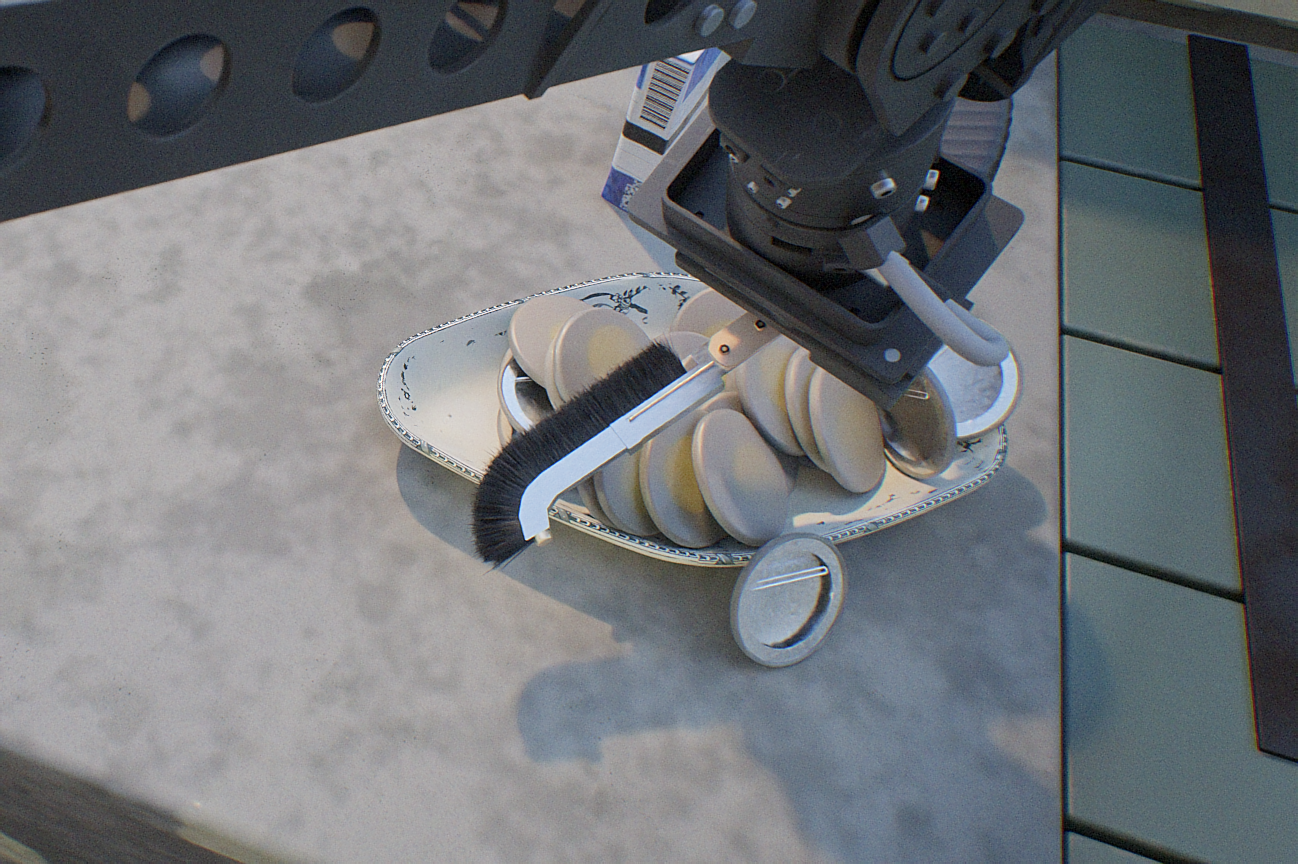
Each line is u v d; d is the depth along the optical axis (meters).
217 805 0.483
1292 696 0.512
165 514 0.558
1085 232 0.663
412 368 0.571
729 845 0.470
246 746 0.496
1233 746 0.504
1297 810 0.489
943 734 0.493
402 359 0.568
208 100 0.168
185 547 0.548
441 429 0.567
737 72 0.339
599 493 0.499
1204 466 0.579
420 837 0.474
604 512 0.507
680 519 0.503
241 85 0.168
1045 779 0.482
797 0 0.253
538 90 0.213
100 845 0.689
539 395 0.551
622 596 0.530
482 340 0.580
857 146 0.322
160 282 0.636
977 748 0.490
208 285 0.634
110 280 0.637
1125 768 0.499
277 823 0.479
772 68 0.336
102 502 0.562
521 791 0.484
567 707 0.503
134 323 0.621
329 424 0.584
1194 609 0.538
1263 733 0.504
